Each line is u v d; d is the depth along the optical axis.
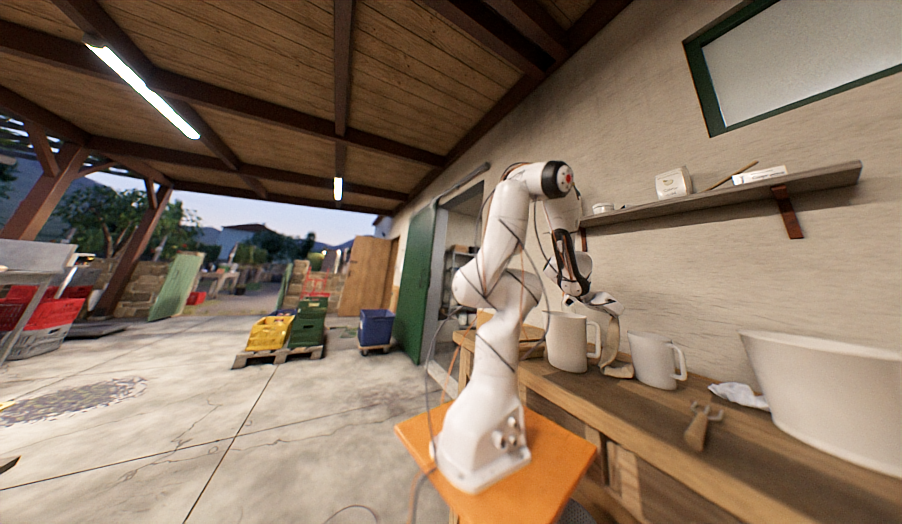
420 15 1.483
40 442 1.240
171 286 3.733
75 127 2.638
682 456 0.374
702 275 0.791
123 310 3.735
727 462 0.364
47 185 2.548
